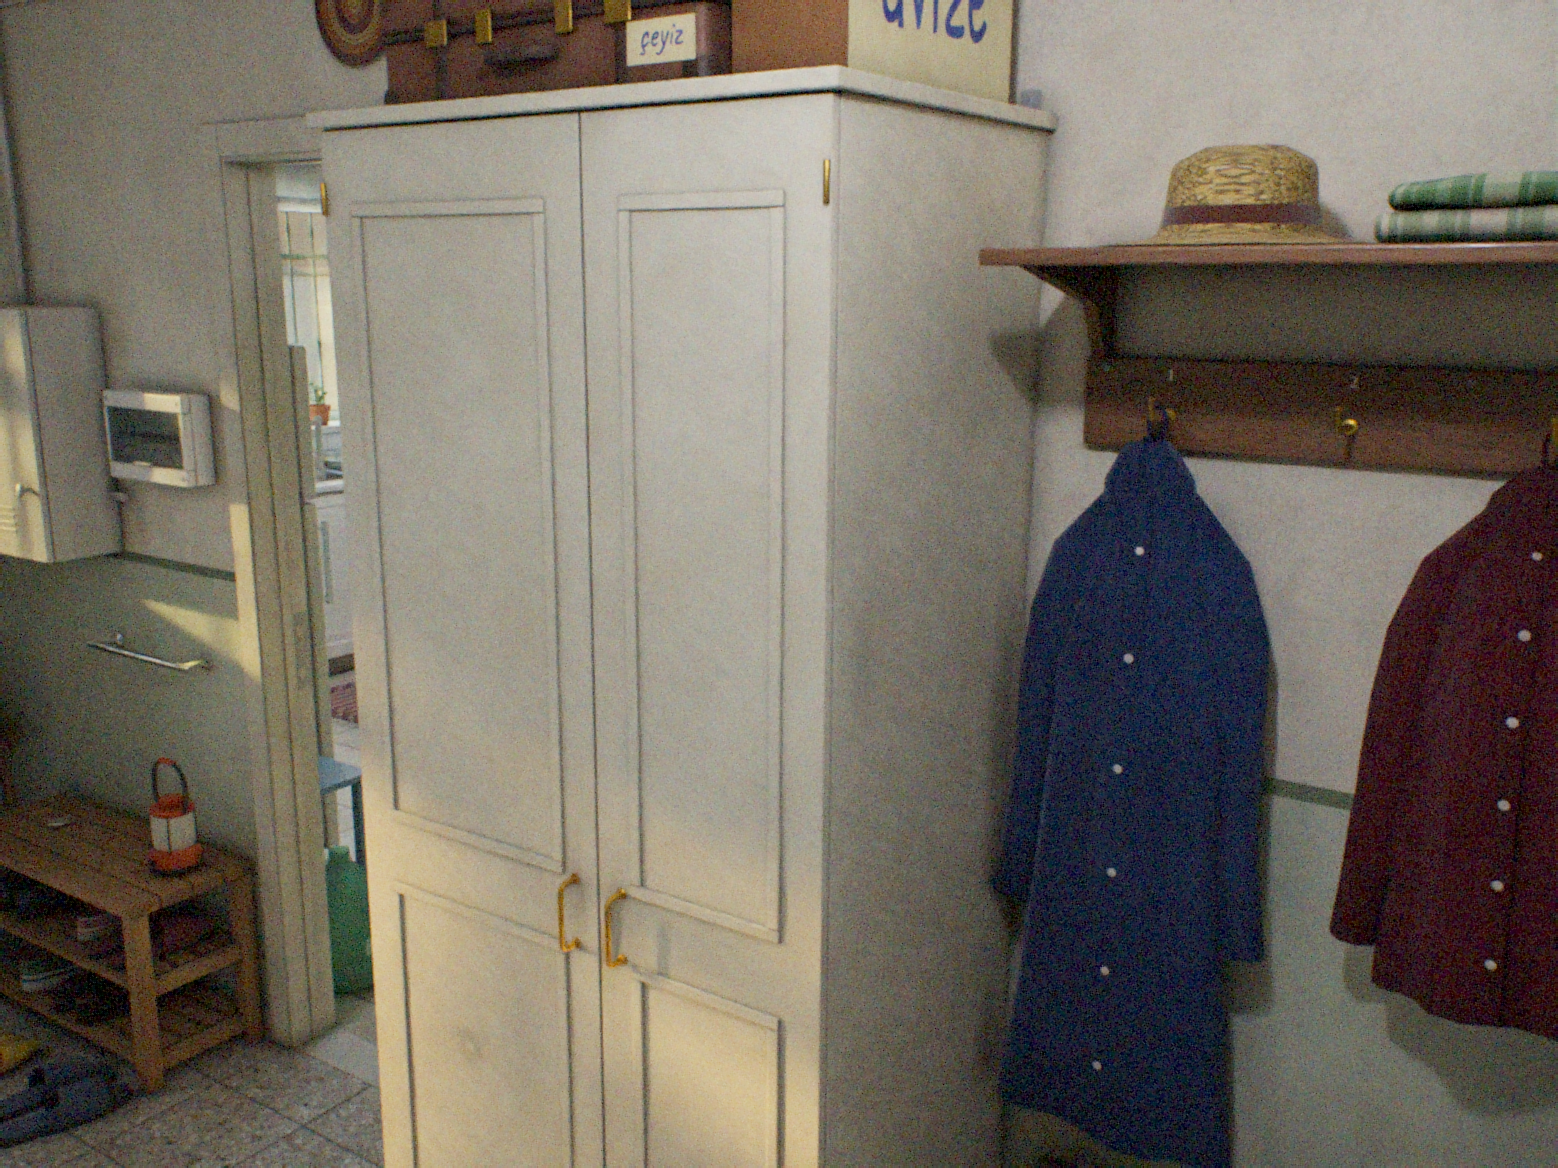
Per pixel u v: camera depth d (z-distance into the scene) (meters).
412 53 1.976
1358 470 1.792
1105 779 1.922
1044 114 1.891
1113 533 1.897
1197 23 1.806
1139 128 1.870
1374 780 1.755
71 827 3.567
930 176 1.686
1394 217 1.456
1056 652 1.979
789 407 1.598
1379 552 1.795
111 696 3.605
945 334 1.769
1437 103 1.669
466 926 2.092
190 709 3.411
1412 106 1.685
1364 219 1.736
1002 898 2.156
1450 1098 1.871
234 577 3.211
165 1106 3.184
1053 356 1.995
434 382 1.920
